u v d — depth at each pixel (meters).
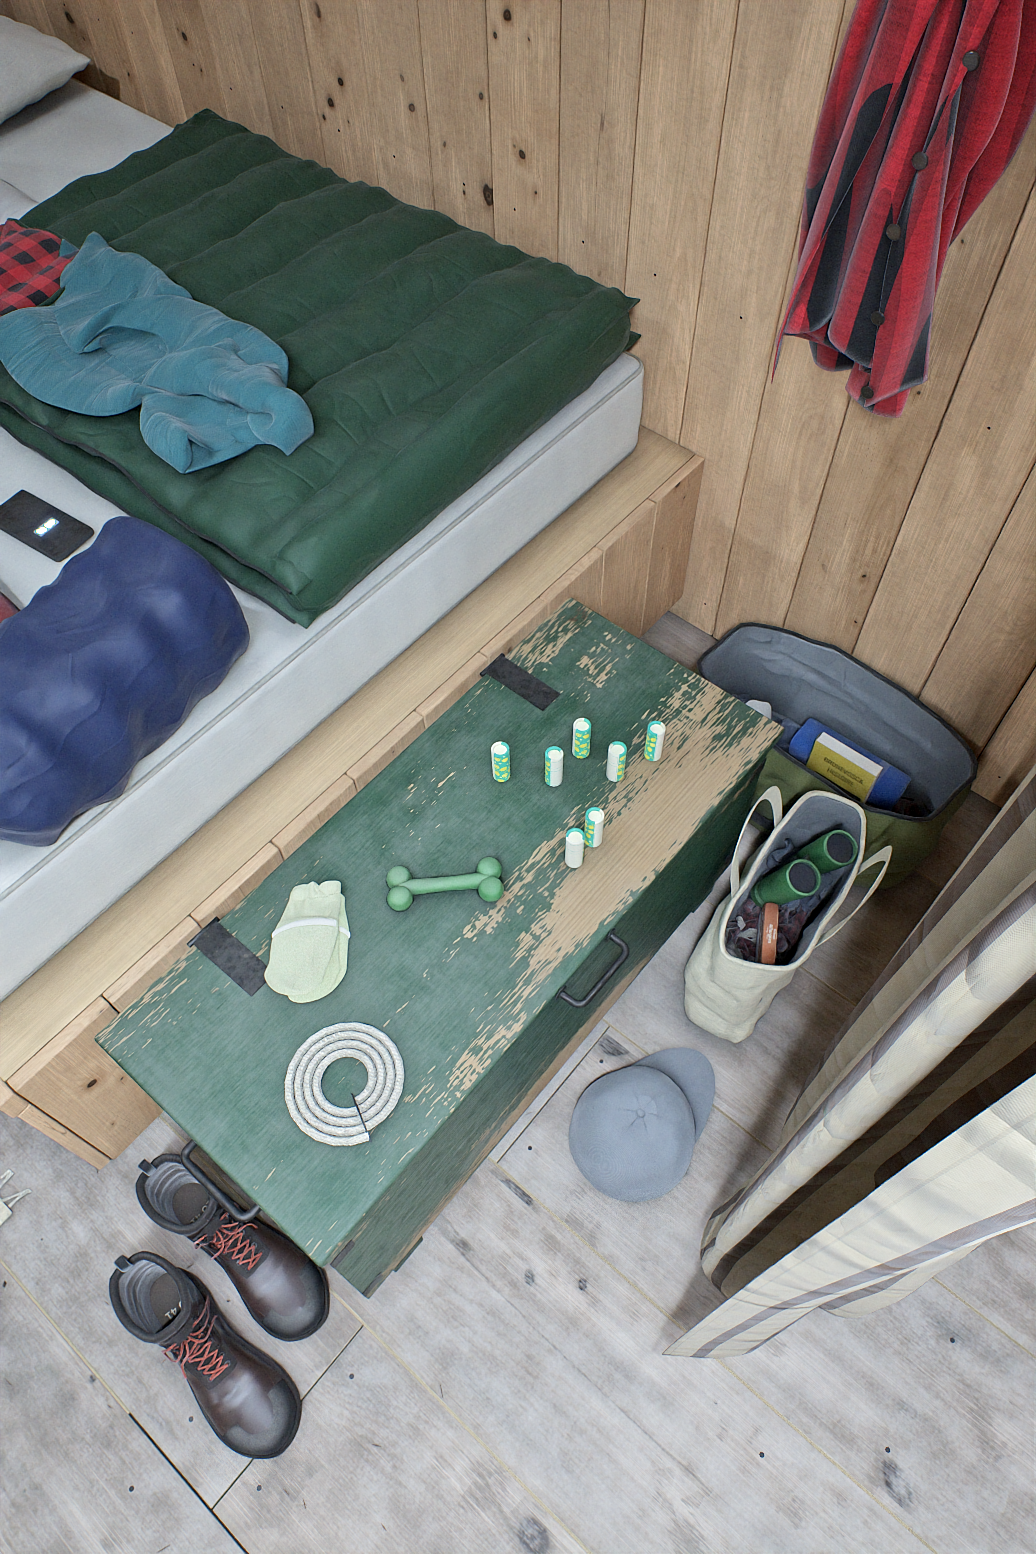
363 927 1.348
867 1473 1.397
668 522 1.864
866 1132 0.766
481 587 1.683
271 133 2.028
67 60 2.118
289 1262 1.496
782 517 1.814
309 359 1.517
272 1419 1.394
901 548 1.690
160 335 1.500
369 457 1.412
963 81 1.095
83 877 1.296
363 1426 1.434
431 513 1.468
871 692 1.843
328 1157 1.197
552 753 1.414
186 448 1.377
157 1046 1.269
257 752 1.439
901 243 1.177
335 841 1.416
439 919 1.353
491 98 1.634
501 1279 1.529
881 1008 1.013
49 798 1.141
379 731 1.536
